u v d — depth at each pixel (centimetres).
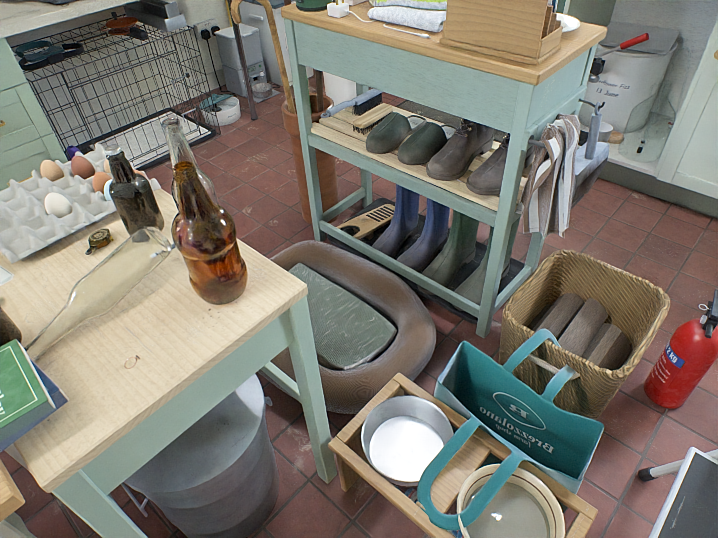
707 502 101.8
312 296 167.1
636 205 211.8
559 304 149.9
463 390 137.6
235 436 100.1
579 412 132.2
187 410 77.0
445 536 98.7
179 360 73.5
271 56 308.8
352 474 127.2
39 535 125.4
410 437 119.9
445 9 124.3
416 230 202.7
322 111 178.0
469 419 110.4
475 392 134.7
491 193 135.0
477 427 115.3
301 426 144.0
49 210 95.8
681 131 188.4
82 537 124.7
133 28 226.7
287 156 254.5
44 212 97.7
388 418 123.3
